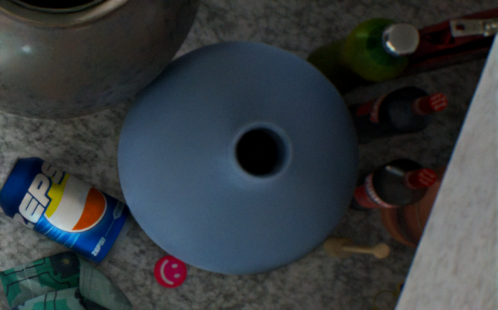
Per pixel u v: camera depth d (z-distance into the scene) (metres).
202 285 0.787
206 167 0.667
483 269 0.198
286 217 0.671
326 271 0.787
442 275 0.215
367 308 0.786
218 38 0.796
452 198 0.225
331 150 0.675
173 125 0.678
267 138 0.783
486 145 0.218
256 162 0.783
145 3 0.583
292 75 0.682
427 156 0.790
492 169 0.211
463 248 0.210
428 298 0.218
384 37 0.635
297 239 0.681
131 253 0.789
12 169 0.739
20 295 0.787
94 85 0.616
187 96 0.680
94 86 0.617
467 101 0.792
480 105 0.229
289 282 0.787
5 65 0.602
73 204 0.728
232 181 0.661
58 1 0.780
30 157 0.754
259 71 0.679
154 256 0.789
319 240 0.693
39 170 0.736
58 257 0.787
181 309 0.787
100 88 0.621
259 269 0.697
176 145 0.675
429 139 0.791
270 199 0.665
